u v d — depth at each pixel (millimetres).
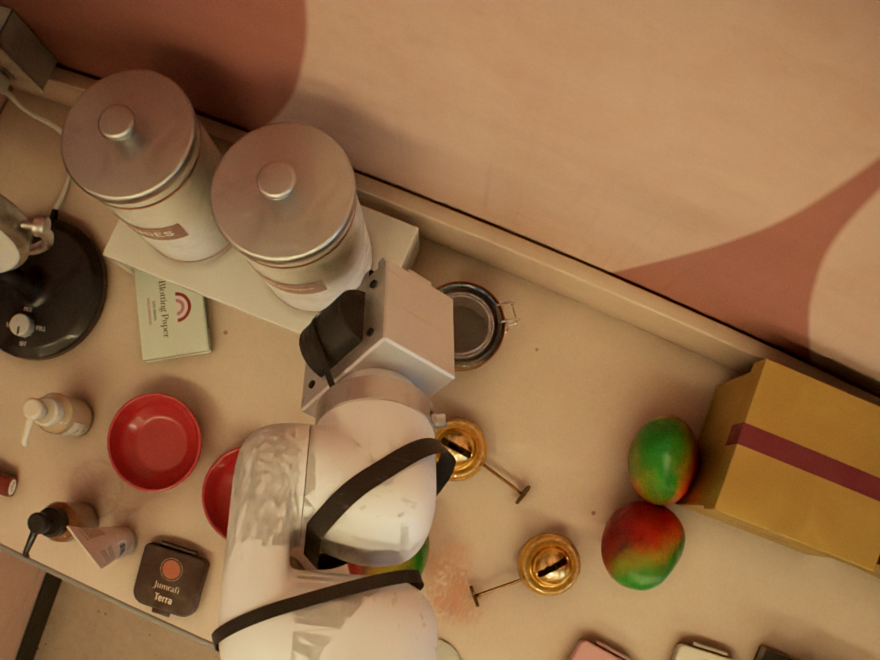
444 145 718
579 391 950
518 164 696
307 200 653
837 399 793
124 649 1753
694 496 885
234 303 870
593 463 949
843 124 442
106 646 1753
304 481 590
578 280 872
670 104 505
